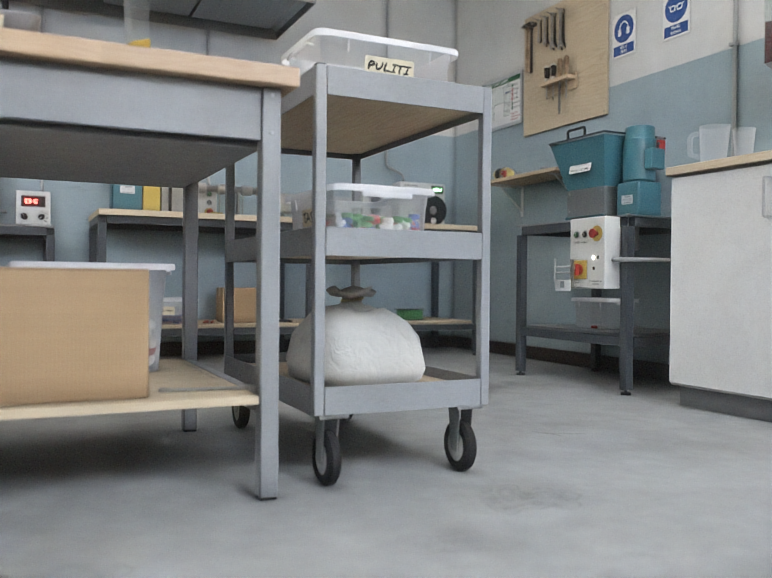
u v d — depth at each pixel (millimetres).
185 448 2097
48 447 2091
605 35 4080
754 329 2573
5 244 4271
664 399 3077
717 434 2364
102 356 1511
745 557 1296
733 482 1789
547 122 4523
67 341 1481
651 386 3467
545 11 4544
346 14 5136
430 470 1878
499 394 3174
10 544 1324
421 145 5393
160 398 1547
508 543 1356
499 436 2303
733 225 2650
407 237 1760
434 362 4422
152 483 1732
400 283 5336
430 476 1820
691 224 2816
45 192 4183
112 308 1518
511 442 2218
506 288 4918
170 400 1523
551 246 4506
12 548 1305
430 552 1307
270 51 4914
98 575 1190
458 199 5456
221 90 1559
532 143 4677
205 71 1507
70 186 4412
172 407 1521
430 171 5427
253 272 4884
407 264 5357
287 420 2534
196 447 2111
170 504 1572
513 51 4861
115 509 1533
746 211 2603
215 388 1664
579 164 3618
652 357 3788
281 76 1573
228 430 2355
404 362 1896
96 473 1816
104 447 2098
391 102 1816
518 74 4794
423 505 1583
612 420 2592
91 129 1483
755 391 2568
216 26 4699
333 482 1700
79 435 2256
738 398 2706
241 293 4398
